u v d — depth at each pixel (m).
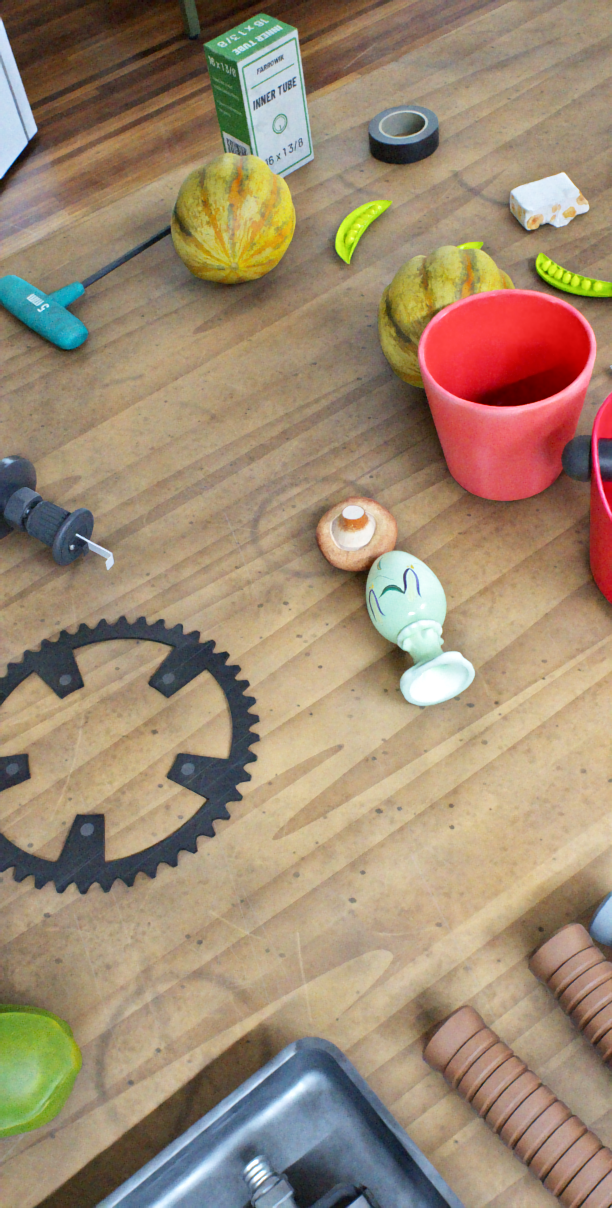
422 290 0.782
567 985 0.552
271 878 0.635
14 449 0.866
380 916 0.614
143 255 0.989
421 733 0.676
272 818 0.656
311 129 1.069
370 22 2.895
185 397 0.875
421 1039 0.573
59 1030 0.556
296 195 1.011
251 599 0.752
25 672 0.738
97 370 0.907
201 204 0.886
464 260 0.786
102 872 0.647
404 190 0.994
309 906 0.622
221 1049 0.583
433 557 0.752
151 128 2.738
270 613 0.743
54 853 0.661
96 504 0.821
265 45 0.941
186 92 2.814
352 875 0.629
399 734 0.677
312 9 2.974
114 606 0.763
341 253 0.947
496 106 1.051
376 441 0.821
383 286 0.921
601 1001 0.542
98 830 0.663
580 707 0.672
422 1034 0.575
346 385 0.859
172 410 0.868
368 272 0.934
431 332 0.741
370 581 0.702
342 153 1.039
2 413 0.892
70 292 0.948
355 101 1.087
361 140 1.048
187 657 0.728
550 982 0.558
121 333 0.930
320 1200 0.513
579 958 0.554
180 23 3.023
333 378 0.866
